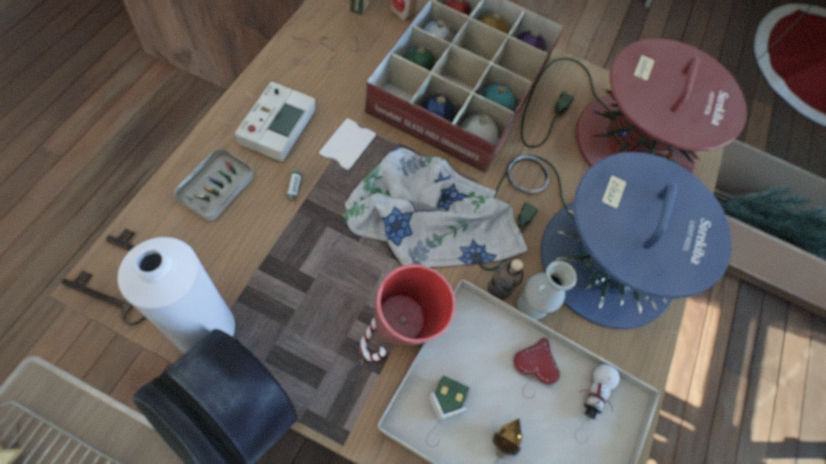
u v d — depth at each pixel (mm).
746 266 1647
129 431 686
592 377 805
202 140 911
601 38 2175
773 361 1637
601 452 759
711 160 1022
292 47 1025
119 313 769
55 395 694
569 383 797
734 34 2283
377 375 772
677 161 1001
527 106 1023
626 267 727
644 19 2257
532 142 991
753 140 2028
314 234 858
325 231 863
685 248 751
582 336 835
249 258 828
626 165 803
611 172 794
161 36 1754
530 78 1049
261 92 970
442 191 894
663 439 1495
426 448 735
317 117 960
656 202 780
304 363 768
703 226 770
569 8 2232
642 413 790
